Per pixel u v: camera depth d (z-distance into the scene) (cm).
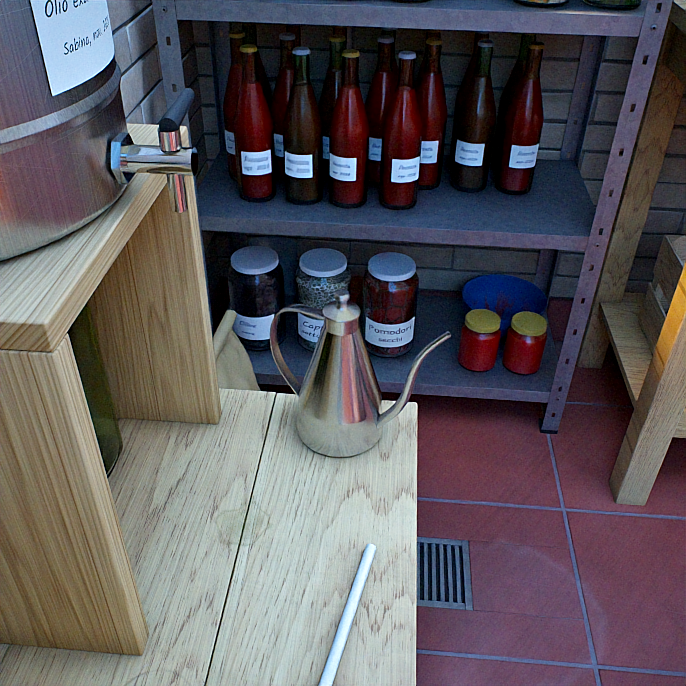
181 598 59.9
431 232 134.1
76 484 44.0
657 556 135.8
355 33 148.5
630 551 136.7
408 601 60.0
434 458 155.2
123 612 52.2
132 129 57.9
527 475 151.7
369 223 134.9
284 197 143.1
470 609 126.3
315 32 148.9
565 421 165.2
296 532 65.5
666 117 142.3
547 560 134.7
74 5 38.8
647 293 157.8
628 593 129.4
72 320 39.7
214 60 152.3
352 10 112.1
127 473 70.9
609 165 123.4
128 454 72.9
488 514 143.2
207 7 113.6
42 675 54.5
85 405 42.1
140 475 70.7
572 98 152.1
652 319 153.8
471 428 162.8
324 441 72.0
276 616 58.7
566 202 143.3
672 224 168.0
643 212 154.7
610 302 168.9
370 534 65.4
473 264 178.9
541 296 171.7
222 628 57.8
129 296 67.3
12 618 54.0
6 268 40.7
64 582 50.5
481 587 129.9
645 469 139.5
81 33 39.8
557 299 182.4
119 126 46.1
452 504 145.1
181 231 62.6
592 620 125.0
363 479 70.7
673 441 160.6
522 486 149.2
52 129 39.3
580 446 158.8
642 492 143.4
